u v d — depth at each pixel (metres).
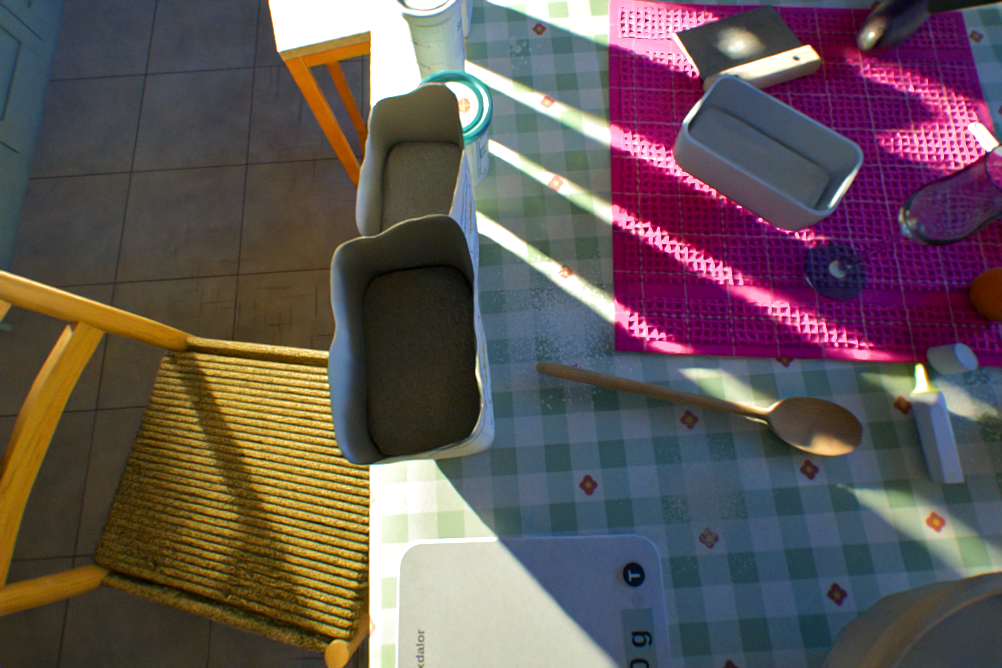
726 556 0.423
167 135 1.425
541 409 0.458
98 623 1.094
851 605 0.412
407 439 0.291
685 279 0.485
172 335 0.766
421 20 0.426
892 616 0.314
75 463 1.186
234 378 0.780
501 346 0.474
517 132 0.536
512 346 0.474
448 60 0.482
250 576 0.704
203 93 1.462
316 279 1.302
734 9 0.571
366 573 0.708
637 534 0.413
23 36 1.341
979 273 0.483
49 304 0.586
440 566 0.407
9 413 1.220
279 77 1.473
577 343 0.473
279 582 0.701
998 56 0.554
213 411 0.765
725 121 0.496
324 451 0.746
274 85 1.466
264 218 1.351
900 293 0.479
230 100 1.454
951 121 0.529
